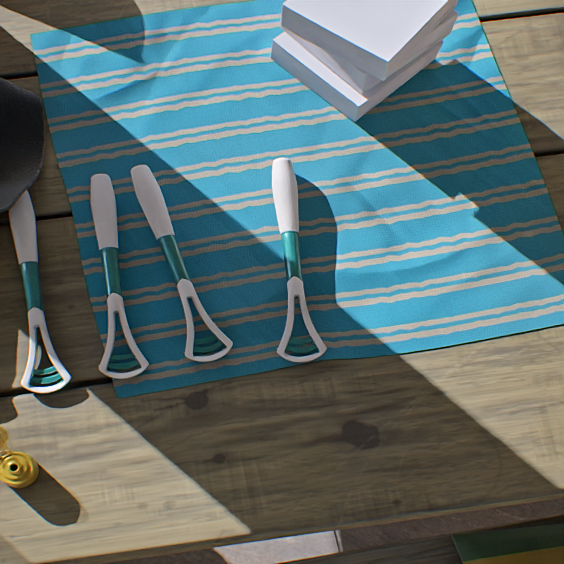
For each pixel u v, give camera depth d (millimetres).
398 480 944
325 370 971
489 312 986
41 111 1027
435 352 976
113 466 945
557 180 1024
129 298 986
